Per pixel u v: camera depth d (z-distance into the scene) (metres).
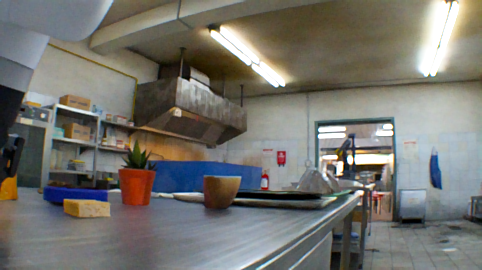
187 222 0.414
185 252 0.240
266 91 6.314
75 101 2.992
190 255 0.231
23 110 2.250
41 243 0.203
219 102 4.984
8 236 0.200
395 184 5.081
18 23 0.199
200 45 4.123
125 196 0.592
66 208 0.386
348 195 1.179
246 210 0.612
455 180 4.577
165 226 0.367
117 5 2.977
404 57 4.088
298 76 5.304
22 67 0.249
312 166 5.873
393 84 5.383
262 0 2.533
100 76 3.726
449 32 2.999
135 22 3.183
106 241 0.250
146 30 3.124
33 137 2.602
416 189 4.500
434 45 3.426
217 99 4.930
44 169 2.392
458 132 4.693
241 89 5.940
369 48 3.925
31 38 0.246
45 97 2.968
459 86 4.800
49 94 3.017
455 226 3.767
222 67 4.986
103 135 3.752
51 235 0.238
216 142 6.113
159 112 4.030
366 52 4.070
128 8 3.061
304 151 6.003
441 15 2.739
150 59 4.630
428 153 4.910
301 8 3.058
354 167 3.742
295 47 4.096
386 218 5.443
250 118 6.669
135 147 0.611
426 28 3.130
